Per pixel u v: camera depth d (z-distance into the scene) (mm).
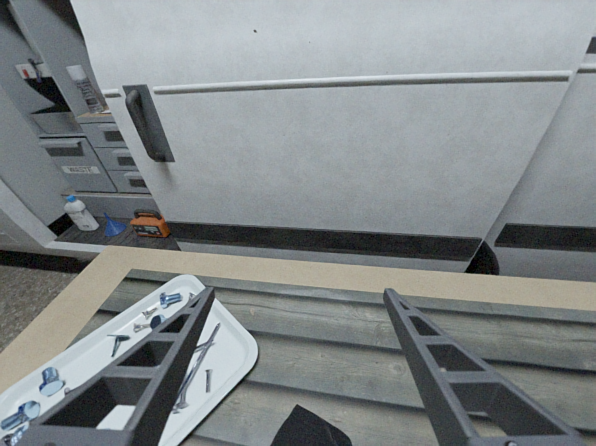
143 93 610
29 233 1269
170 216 881
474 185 625
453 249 762
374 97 539
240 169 706
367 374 430
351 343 474
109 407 80
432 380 77
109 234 1371
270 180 714
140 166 756
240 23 513
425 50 477
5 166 1217
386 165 630
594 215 703
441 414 71
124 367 79
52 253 1396
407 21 464
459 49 467
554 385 394
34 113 1239
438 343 88
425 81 505
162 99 616
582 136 580
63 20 1074
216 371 447
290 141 632
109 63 588
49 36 1025
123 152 1195
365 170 648
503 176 598
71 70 1060
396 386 413
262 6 492
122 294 599
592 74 507
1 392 442
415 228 744
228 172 719
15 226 1232
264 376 439
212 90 584
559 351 433
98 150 1253
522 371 414
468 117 532
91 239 1368
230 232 872
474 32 452
